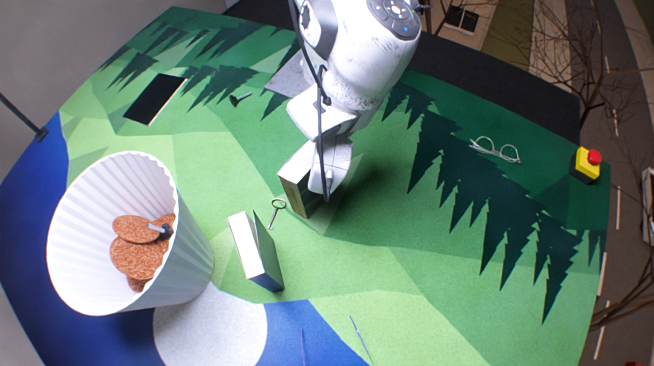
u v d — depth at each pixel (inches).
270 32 39.78
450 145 28.94
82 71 62.95
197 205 27.75
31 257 25.88
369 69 12.59
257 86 34.59
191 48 39.89
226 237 26.06
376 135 30.05
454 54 80.18
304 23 14.65
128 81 38.04
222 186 28.53
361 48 12.02
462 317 21.38
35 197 29.87
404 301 22.49
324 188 15.26
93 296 16.31
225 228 26.47
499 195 26.01
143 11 70.93
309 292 23.40
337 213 26.46
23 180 31.48
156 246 21.37
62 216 17.06
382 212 26.19
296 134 30.78
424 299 22.40
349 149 17.46
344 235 25.47
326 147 17.07
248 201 27.59
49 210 28.75
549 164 27.09
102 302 16.27
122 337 21.92
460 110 30.98
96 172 18.68
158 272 14.47
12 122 49.89
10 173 32.47
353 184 27.67
